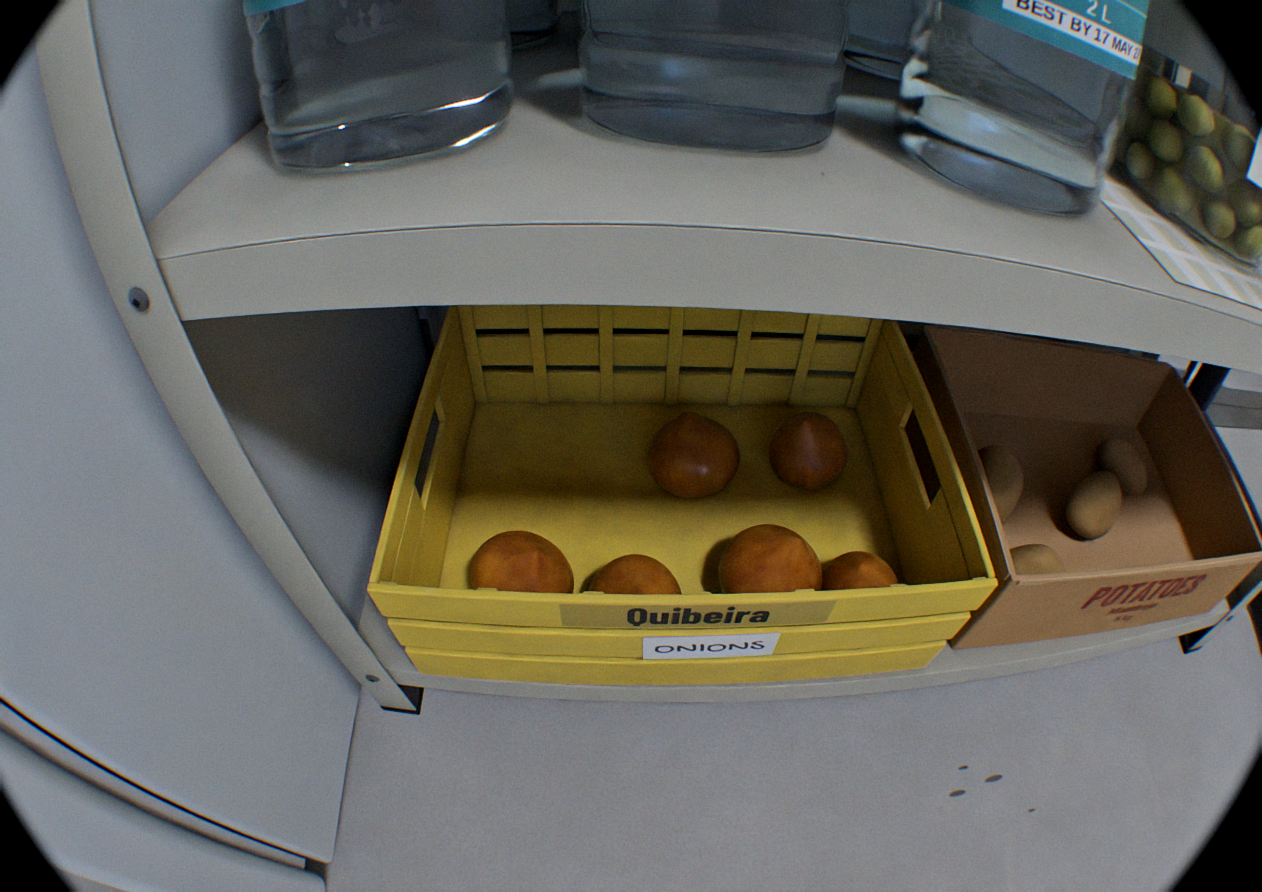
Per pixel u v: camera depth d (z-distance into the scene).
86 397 0.198
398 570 0.405
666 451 0.536
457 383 0.565
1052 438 0.617
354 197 0.208
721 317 0.566
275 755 0.343
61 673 0.168
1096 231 0.216
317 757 0.404
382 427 0.577
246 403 0.340
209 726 0.275
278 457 0.383
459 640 0.404
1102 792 0.430
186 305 0.210
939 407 0.533
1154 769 0.430
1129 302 0.193
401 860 0.432
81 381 0.194
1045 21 0.151
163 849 0.203
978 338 0.570
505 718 0.531
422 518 0.462
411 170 0.221
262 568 0.357
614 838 0.458
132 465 0.233
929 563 0.457
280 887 0.305
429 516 0.480
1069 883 0.371
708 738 0.520
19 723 0.141
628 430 0.619
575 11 0.455
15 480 0.154
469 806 0.473
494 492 0.568
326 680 0.438
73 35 0.115
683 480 0.530
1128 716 0.482
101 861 0.154
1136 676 0.512
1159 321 0.197
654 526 0.545
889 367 0.548
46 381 0.172
